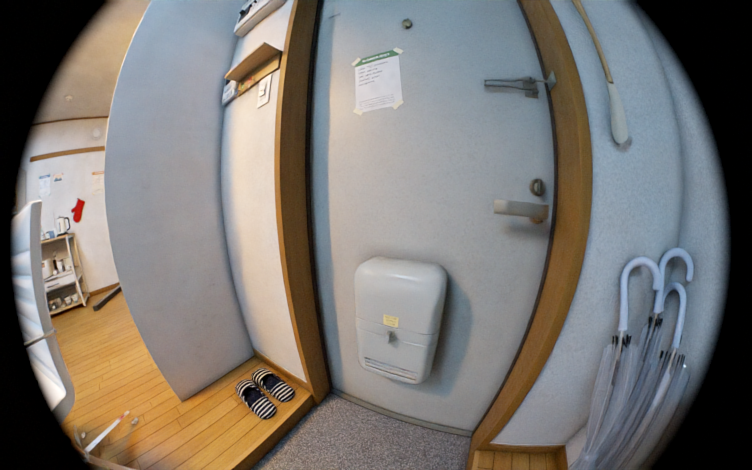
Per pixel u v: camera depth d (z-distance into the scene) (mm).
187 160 587
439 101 429
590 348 264
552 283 342
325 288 736
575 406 279
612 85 128
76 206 715
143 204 448
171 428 364
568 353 295
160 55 295
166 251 556
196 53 431
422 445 570
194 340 654
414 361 508
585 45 132
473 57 350
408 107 468
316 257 722
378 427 678
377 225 587
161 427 340
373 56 463
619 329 187
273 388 740
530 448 347
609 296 236
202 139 624
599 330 251
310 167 652
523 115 344
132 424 254
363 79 497
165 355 509
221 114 669
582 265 266
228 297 843
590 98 180
